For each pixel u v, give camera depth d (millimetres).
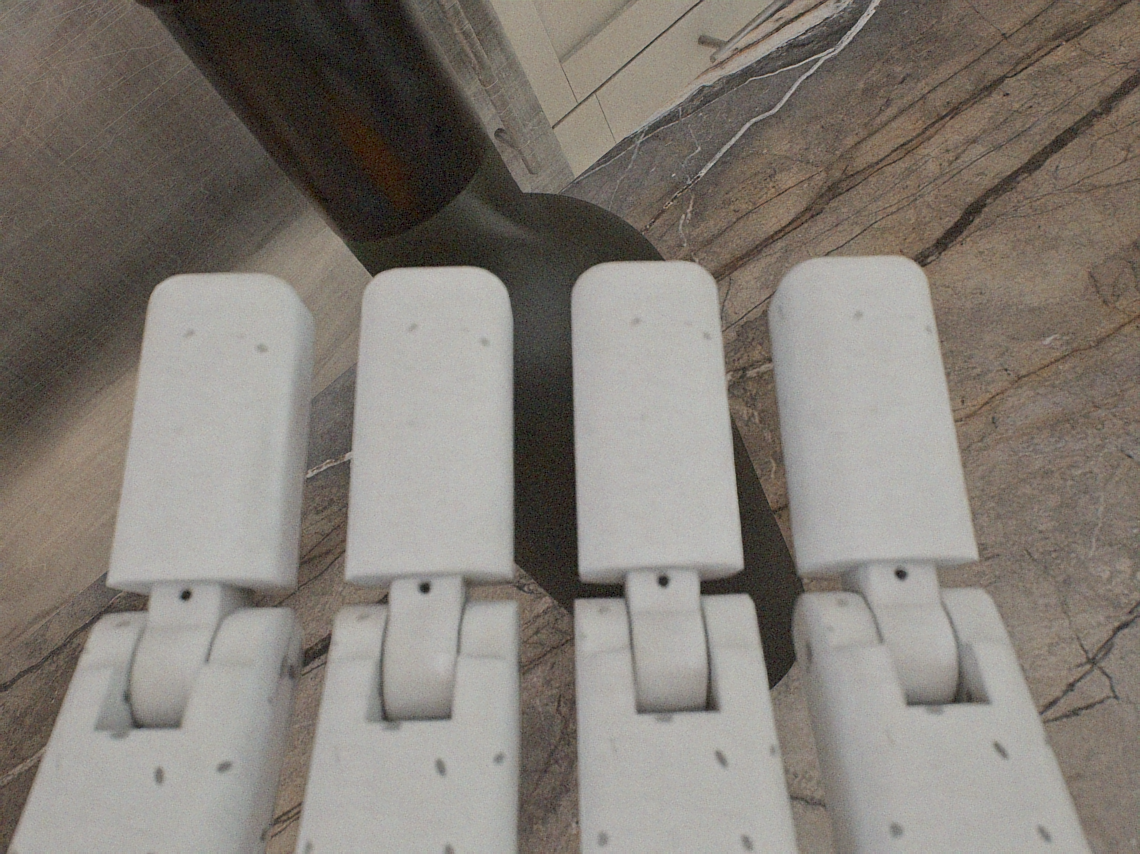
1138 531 256
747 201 410
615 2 694
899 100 407
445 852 53
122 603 427
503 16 635
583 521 67
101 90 448
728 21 765
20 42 417
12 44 415
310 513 409
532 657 315
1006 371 304
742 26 778
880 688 59
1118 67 363
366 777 56
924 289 73
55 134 446
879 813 55
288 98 104
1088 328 300
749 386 346
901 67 420
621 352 70
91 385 530
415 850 53
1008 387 300
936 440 67
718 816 54
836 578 286
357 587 370
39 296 484
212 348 70
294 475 73
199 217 513
